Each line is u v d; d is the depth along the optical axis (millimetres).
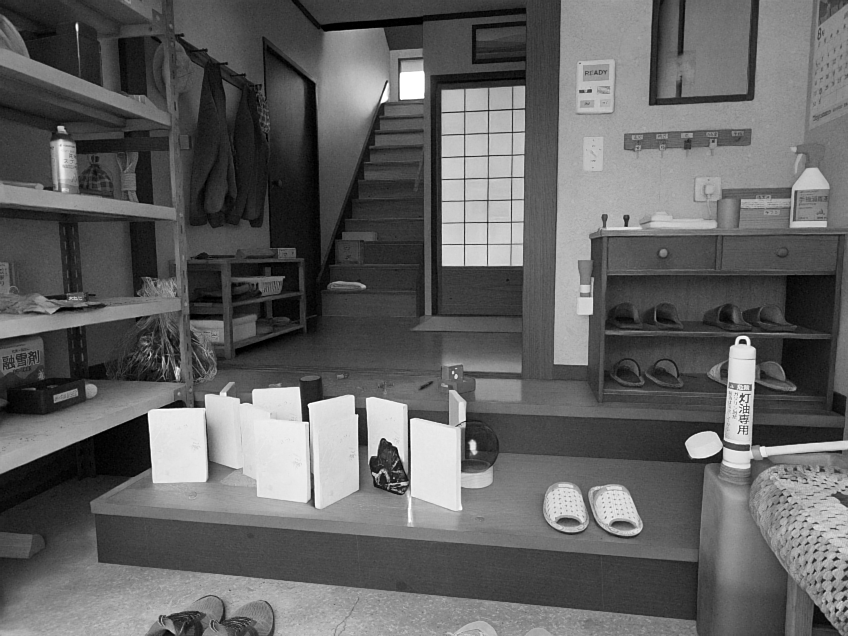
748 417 1061
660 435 1751
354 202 5255
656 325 1871
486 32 4229
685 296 2032
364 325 3870
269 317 3675
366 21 4393
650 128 2005
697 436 1113
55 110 1681
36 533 1665
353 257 4709
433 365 2449
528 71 2034
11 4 1708
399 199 5175
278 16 3744
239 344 2688
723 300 2012
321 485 1426
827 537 714
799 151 1683
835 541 697
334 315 4518
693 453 1085
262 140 3148
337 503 1468
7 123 1808
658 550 1245
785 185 1953
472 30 4232
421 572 1351
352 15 4282
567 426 1796
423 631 1223
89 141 1940
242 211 3090
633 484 1579
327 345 3012
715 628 1072
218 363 2519
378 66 6243
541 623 1247
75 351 2028
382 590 1373
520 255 4450
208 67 2717
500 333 3442
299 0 4027
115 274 2293
